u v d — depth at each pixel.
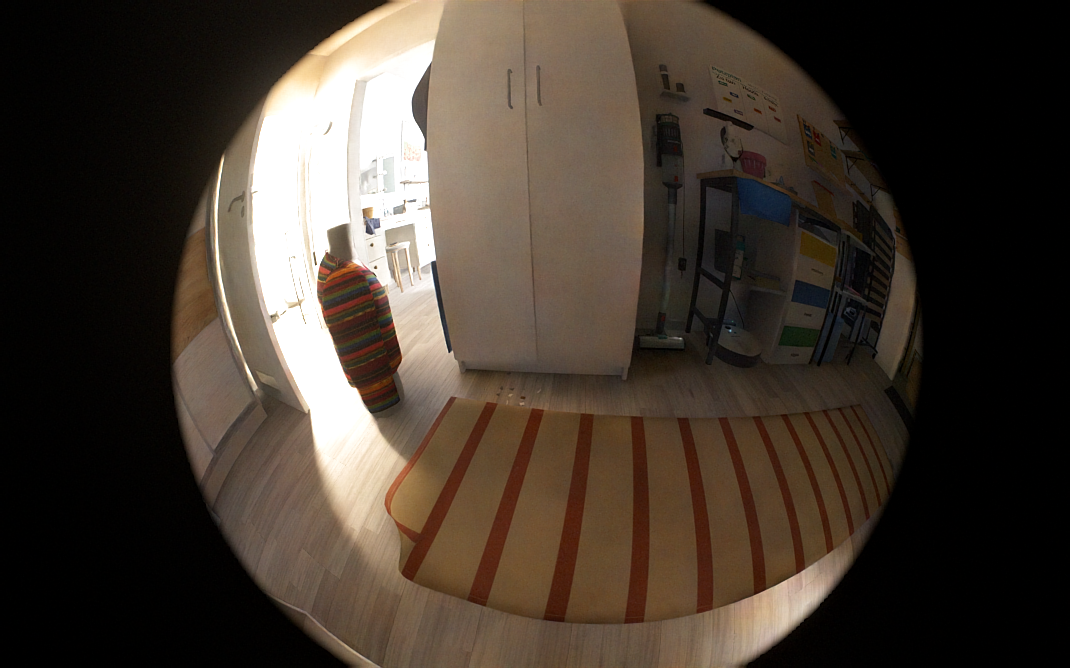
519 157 0.663
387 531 0.475
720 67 0.523
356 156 1.094
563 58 0.449
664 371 1.072
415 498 0.584
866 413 0.514
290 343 1.472
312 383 1.021
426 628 0.254
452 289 0.910
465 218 0.778
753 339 1.101
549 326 0.941
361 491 0.568
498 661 0.204
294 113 0.540
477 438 0.797
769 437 0.661
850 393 0.687
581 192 0.704
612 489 0.621
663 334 1.228
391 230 2.310
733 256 0.833
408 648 0.180
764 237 0.976
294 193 1.052
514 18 0.325
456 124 0.605
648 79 0.726
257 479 0.421
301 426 0.747
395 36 0.471
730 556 0.363
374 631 0.187
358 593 0.275
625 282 0.829
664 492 0.588
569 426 0.837
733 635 0.144
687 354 1.177
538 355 1.006
